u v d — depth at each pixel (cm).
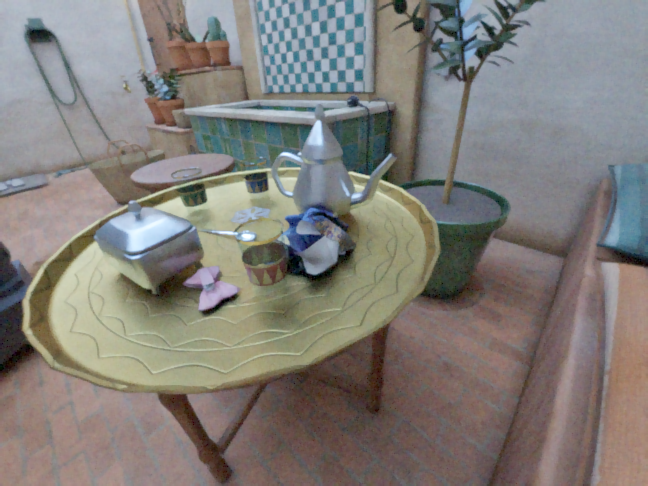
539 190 99.3
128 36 267.3
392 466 51.2
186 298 34.6
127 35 266.5
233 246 44.8
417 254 40.0
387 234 45.3
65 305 34.5
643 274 34.9
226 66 169.1
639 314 29.2
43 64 231.8
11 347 71.5
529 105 91.4
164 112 177.0
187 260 37.1
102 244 35.6
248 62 168.6
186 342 28.7
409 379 65.9
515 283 92.4
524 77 89.2
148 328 30.6
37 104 237.2
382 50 111.3
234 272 38.7
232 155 137.1
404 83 110.9
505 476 37.1
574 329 37.6
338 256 40.7
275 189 66.3
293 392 64.8
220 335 29.2
